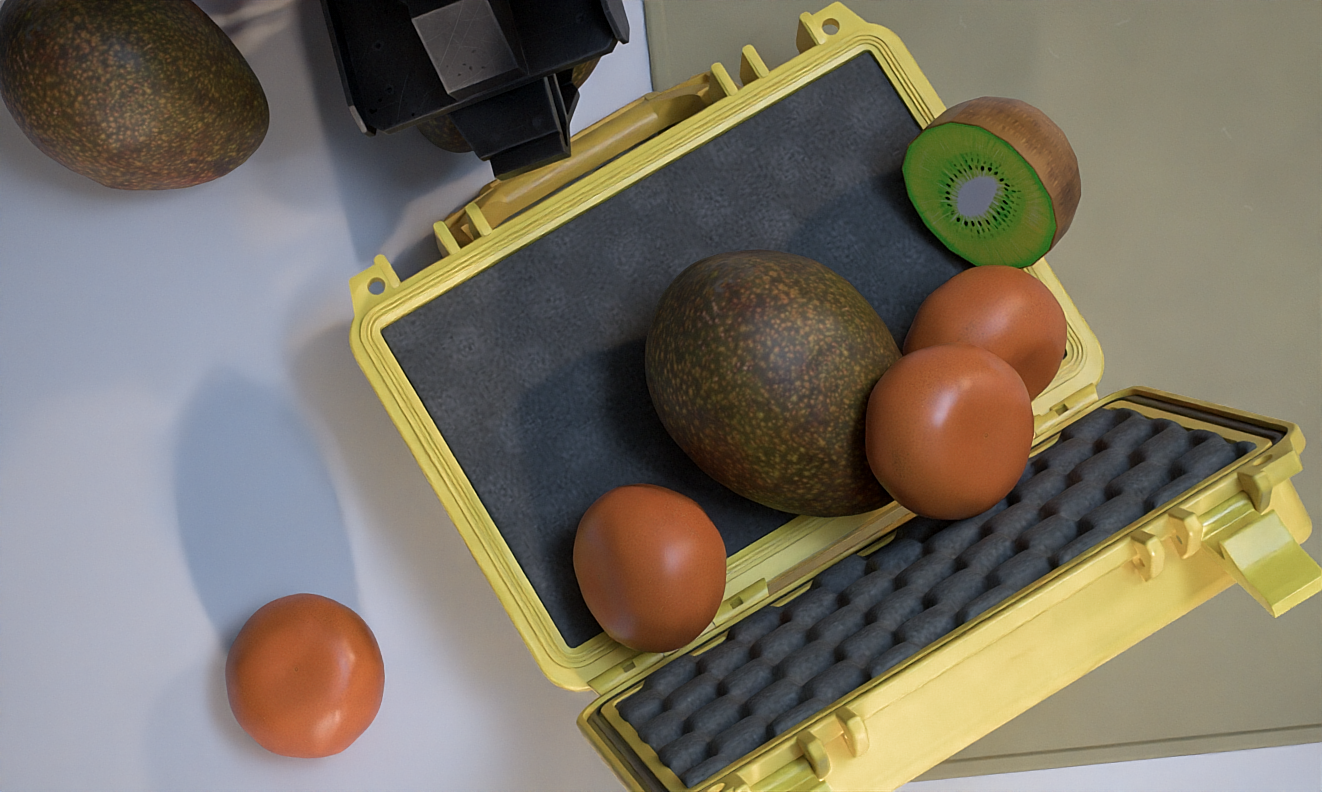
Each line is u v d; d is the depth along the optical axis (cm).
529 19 89.5
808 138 94.9
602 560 87.8
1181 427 85.1
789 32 102.5
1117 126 101.7
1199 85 102.1
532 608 91.3
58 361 100.1
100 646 98.0
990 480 85.3
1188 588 79.3
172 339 100.3
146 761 97.1
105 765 97.1
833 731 77.0
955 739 78.5
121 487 99.2
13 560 98.6
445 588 98.4
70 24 94.1
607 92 102.2
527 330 93.5
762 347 85.5
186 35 95.7
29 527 98.9
